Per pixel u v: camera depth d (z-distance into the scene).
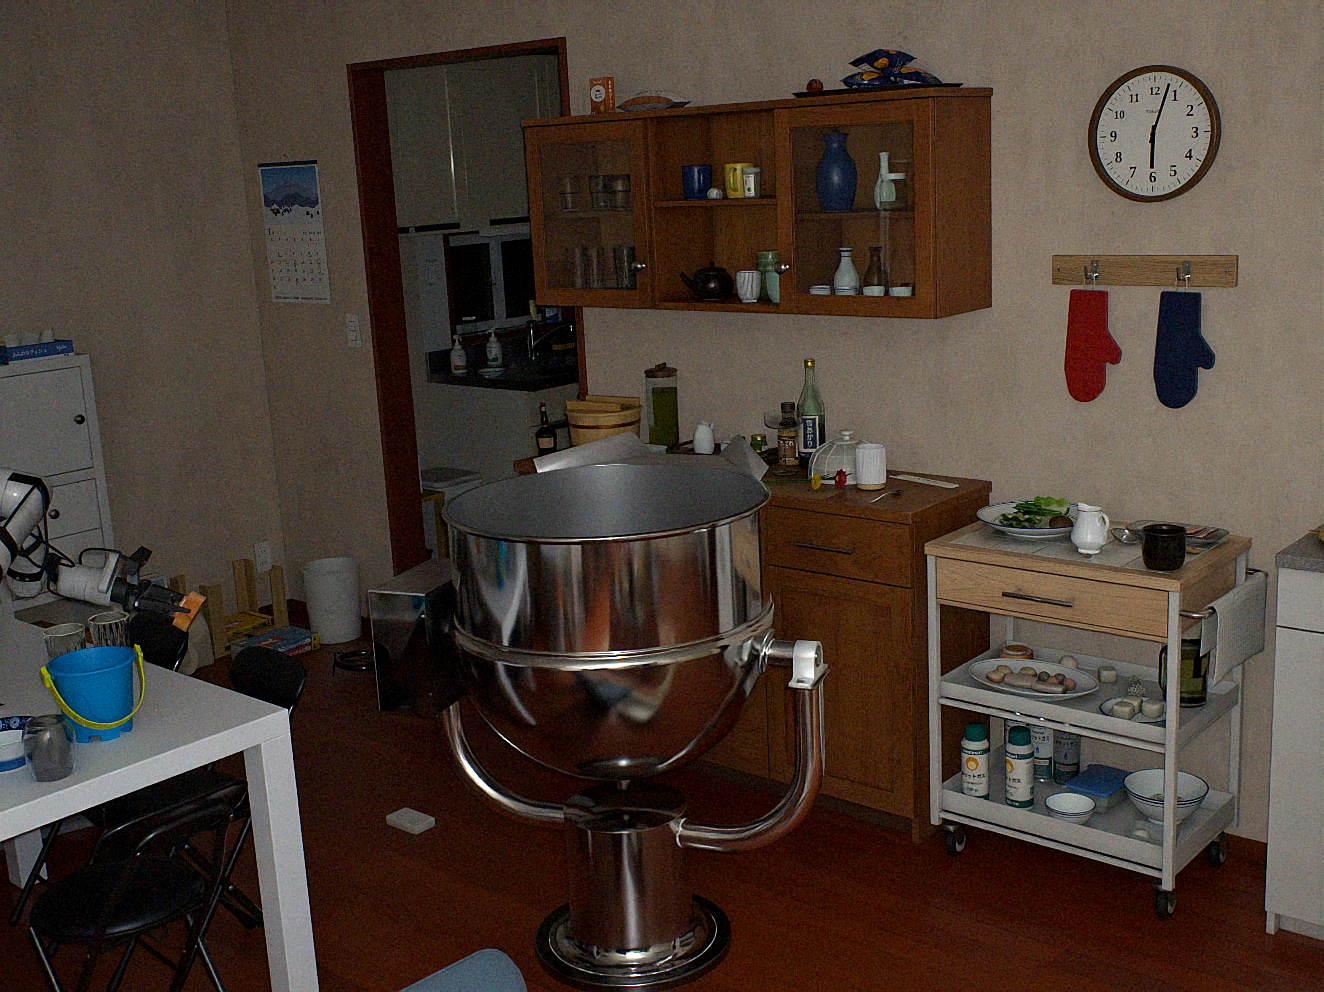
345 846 3.925
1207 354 3.375
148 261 5.448
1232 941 3.243
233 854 3.169
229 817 2.642
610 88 4.269
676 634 2.897
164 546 5.620
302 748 4.611
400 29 4.982
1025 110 3.604
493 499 3.357
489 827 3.992
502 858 3.810
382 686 3.309
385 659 3.290
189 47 5.481
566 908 3.488
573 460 3.491
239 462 5.827
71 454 4.978
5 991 3.302
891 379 4.002
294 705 3.250
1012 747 3.595
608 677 2.869
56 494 4.953
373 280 5.336
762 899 3.532
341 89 5.240
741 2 4.075
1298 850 3.166
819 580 3.783
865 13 3.834
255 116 5.593
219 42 5.571
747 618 3.013
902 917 3.416
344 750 4.577
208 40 5.536
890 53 3.649
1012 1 3.571
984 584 3.428
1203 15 3.290
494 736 4.626
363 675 5.250
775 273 3.905
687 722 2.958
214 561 5.789
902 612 3.636
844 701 3.817
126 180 5.351
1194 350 3.392
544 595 2.871
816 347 4.140
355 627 5.654
